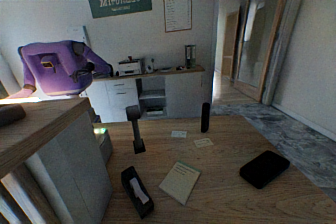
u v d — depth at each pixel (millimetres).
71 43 1276
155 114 2438
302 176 487
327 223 374
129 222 409
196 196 456
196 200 444
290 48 2143
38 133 231
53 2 2176
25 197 249
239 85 3314
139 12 2137
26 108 335
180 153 638
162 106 2580
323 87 1738
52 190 273
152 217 414
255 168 502
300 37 1992
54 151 270
